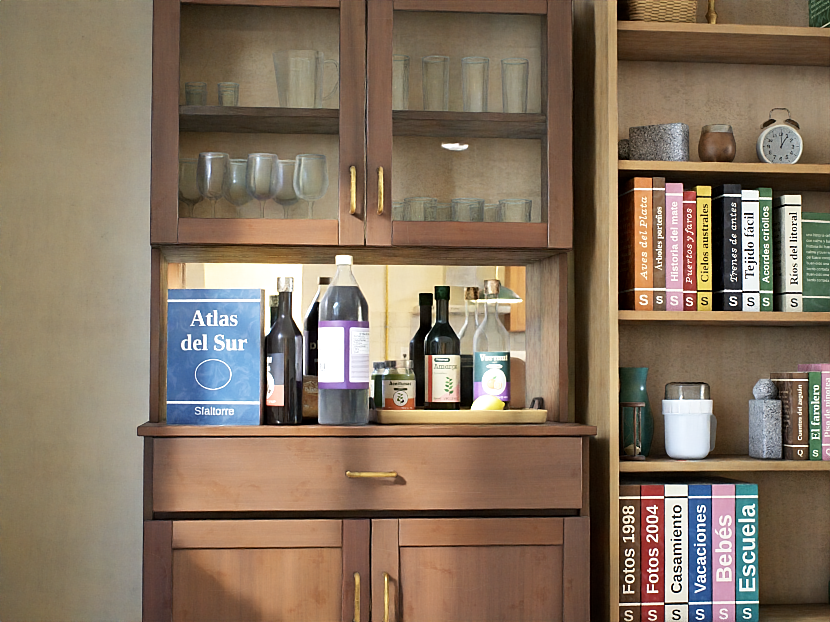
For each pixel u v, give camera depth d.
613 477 3.195
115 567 3.407
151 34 3.472
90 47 3.454
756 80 3.610
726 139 3.354
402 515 3.081
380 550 3.040
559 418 3.320
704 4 3.603
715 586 3.247
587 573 3.088
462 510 3.096
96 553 3.403
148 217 3.452
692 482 3.320
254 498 3.015
